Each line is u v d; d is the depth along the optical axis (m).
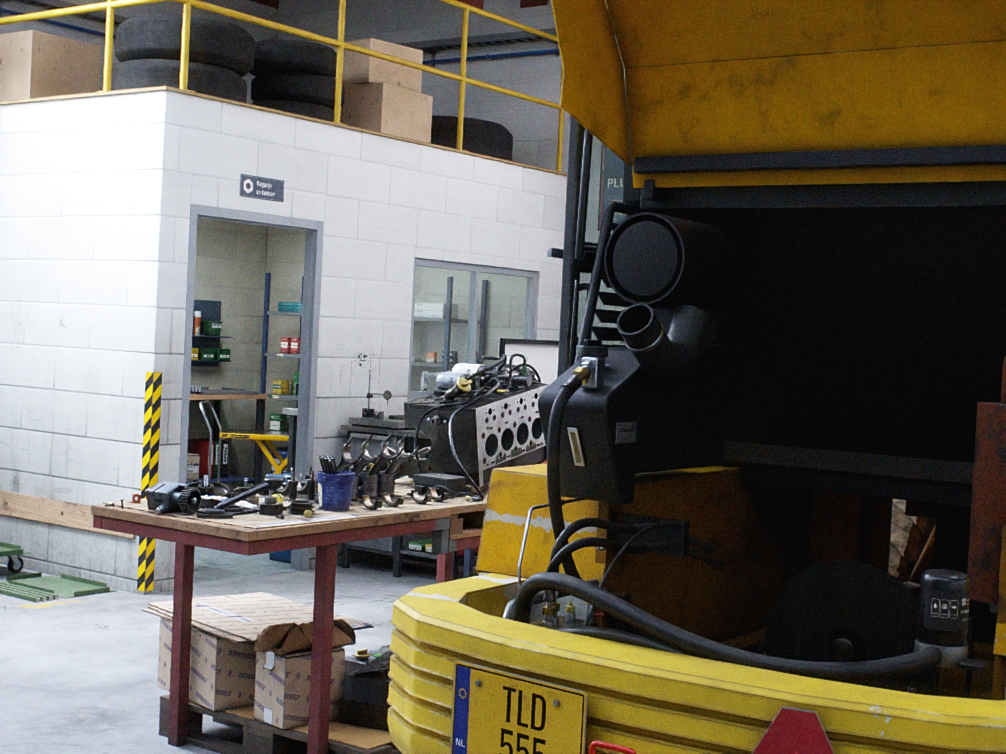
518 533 3.659
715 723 2.605
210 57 8.531
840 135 3.382
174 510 4.749
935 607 2.762
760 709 2.558
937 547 4.988
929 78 3.230
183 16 7.937
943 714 2.434
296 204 8.679
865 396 3.759
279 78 9.302
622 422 3.360
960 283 3.447
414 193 9.585
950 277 3.453
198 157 8.023
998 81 3.145
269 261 13.228
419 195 9.629
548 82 11.471
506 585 3.517
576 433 3.362
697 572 3.899
